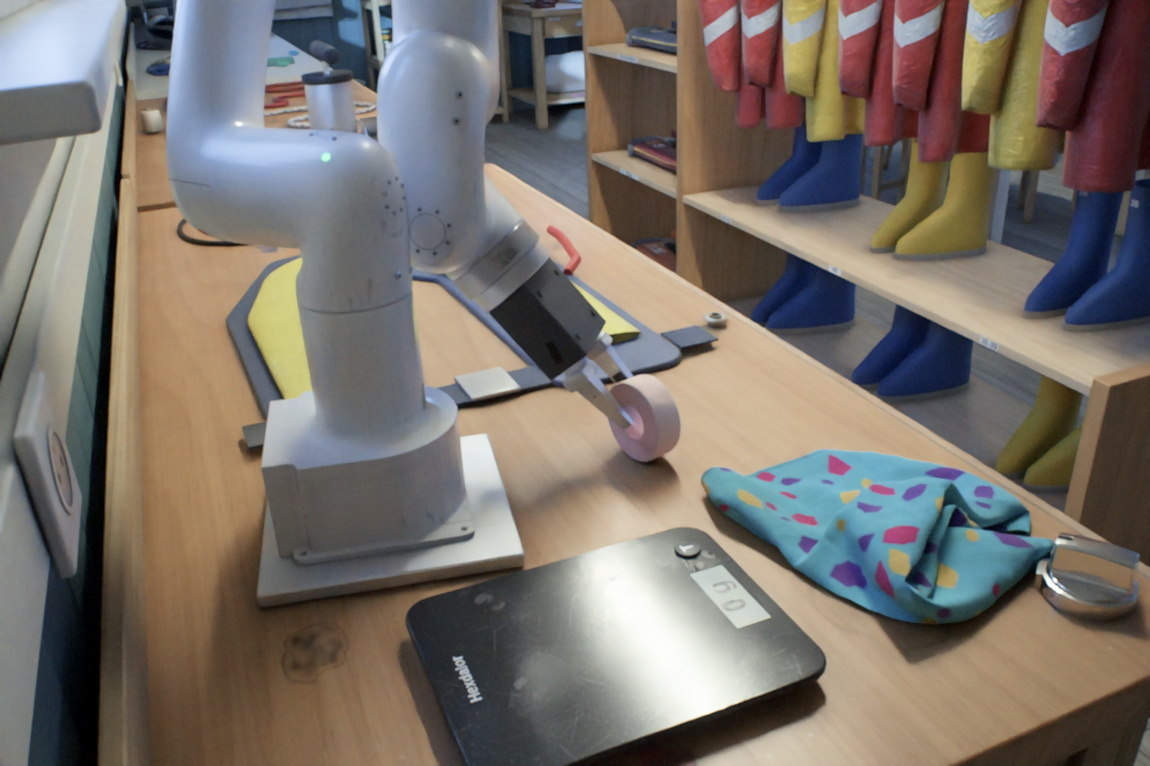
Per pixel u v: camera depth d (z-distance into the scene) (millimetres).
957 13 1939
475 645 583
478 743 512
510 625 598
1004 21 1748
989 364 3035
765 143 3145
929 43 1941
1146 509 1940
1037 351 1923
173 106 636
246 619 640
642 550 664
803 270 3105
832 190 2875
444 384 959
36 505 441
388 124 675
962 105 1874
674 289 1176
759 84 2513
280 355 996
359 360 645
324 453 663
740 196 3064
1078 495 1848
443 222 692
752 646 572
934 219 2426
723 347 1013
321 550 674
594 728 518
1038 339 1976
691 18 2874
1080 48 1604
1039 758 539
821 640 600
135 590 620
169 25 4281
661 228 3963
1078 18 1582
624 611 606
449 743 536
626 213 3873
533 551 699
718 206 2968
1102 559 604
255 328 1072
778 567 669
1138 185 1965
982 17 1760
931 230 2423
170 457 846
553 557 691
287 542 677
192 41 632
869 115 2224
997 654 580
